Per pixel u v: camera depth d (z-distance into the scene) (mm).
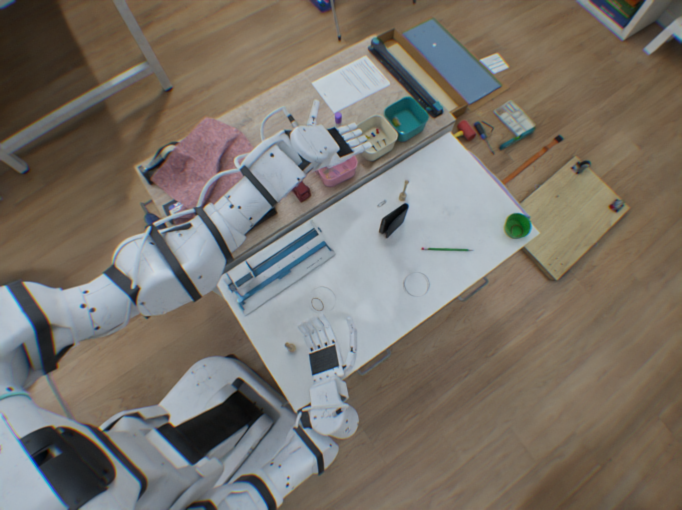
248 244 1128
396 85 1303
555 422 1670
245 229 720
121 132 2142
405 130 1244
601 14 2390
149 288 616
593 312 1822
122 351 1769
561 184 1991
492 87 2207
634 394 1701
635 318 1811
